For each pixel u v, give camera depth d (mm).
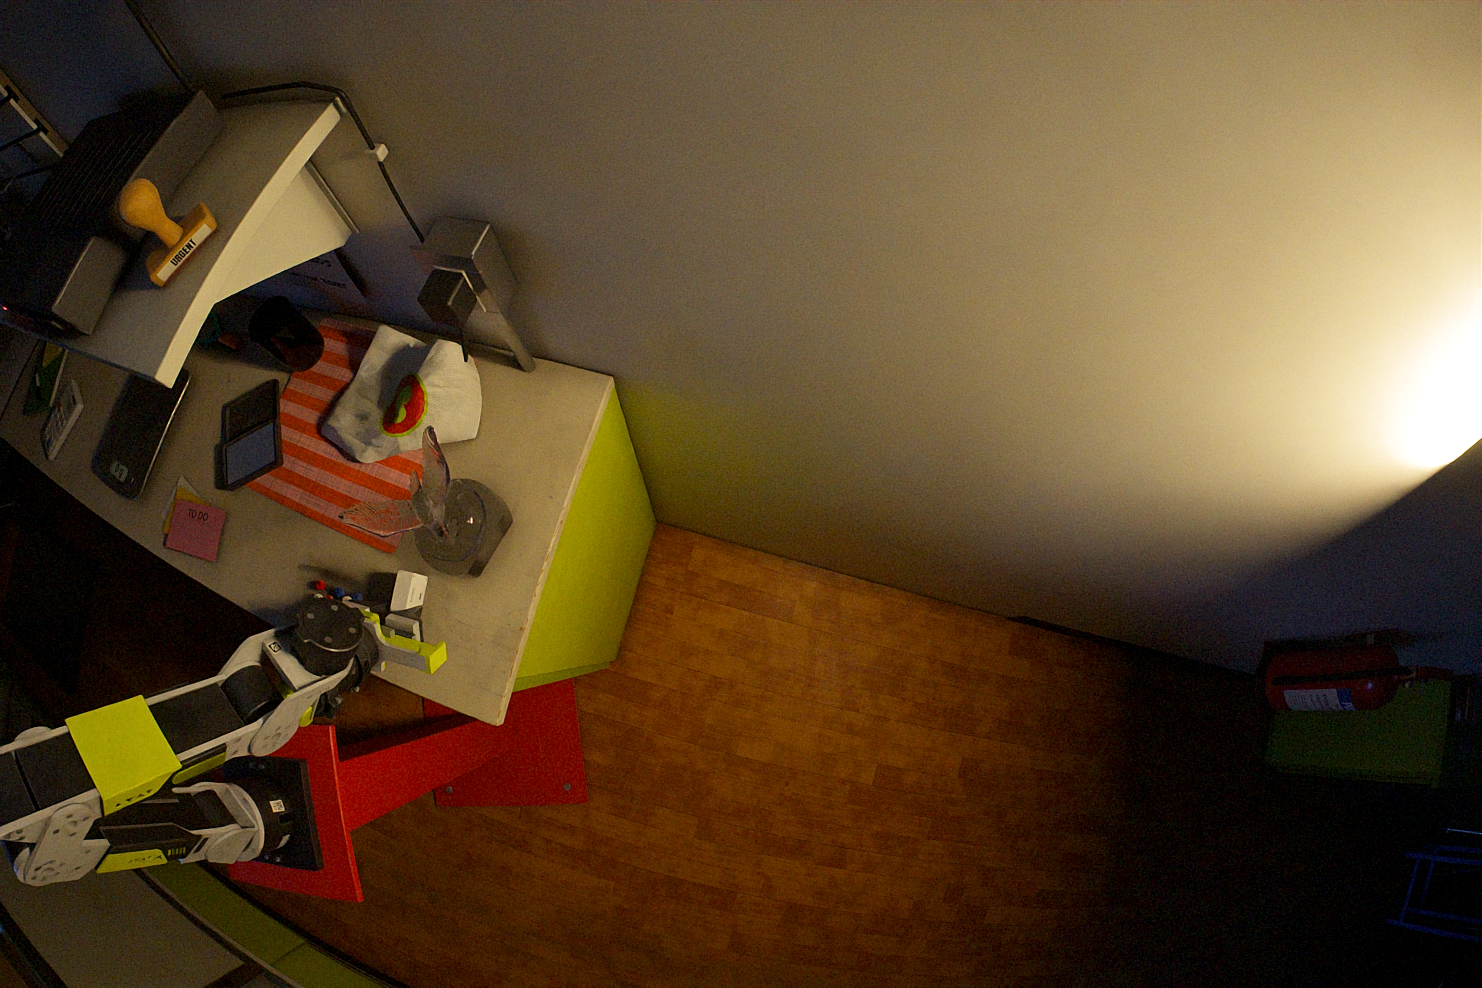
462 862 1314
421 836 1322
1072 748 1478
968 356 464
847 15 213
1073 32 178
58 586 1343
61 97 236
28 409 630
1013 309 386
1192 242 258
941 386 524
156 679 1336
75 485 618
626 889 1330
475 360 704
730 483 1033
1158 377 389
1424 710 824
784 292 458
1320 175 166
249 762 511
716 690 1481
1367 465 341
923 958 1304
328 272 581
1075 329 380
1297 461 396
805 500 1006
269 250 391
